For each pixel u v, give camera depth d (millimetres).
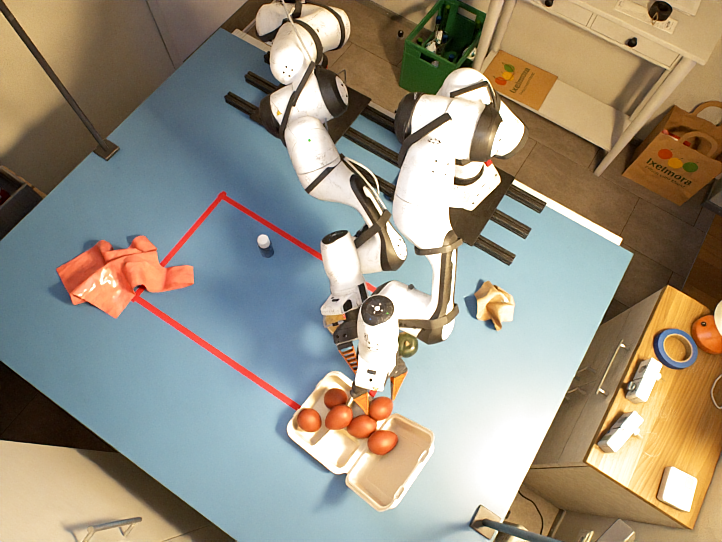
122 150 1660
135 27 2266
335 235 1216
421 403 1400
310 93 1159
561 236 1605
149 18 2306
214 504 1288
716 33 1927
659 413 1384
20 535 834
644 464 1334
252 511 1285
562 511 2039
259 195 1618
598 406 1477
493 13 2252
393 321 1033
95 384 1385
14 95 1952
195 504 1286
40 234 1540
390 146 1705
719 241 2566
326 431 1362
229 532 1266
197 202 1600
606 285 1550
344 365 1430
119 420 1353
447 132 968
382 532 1279
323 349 1444
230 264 1528
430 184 946
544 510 2077
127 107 2481
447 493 1318
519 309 1511
